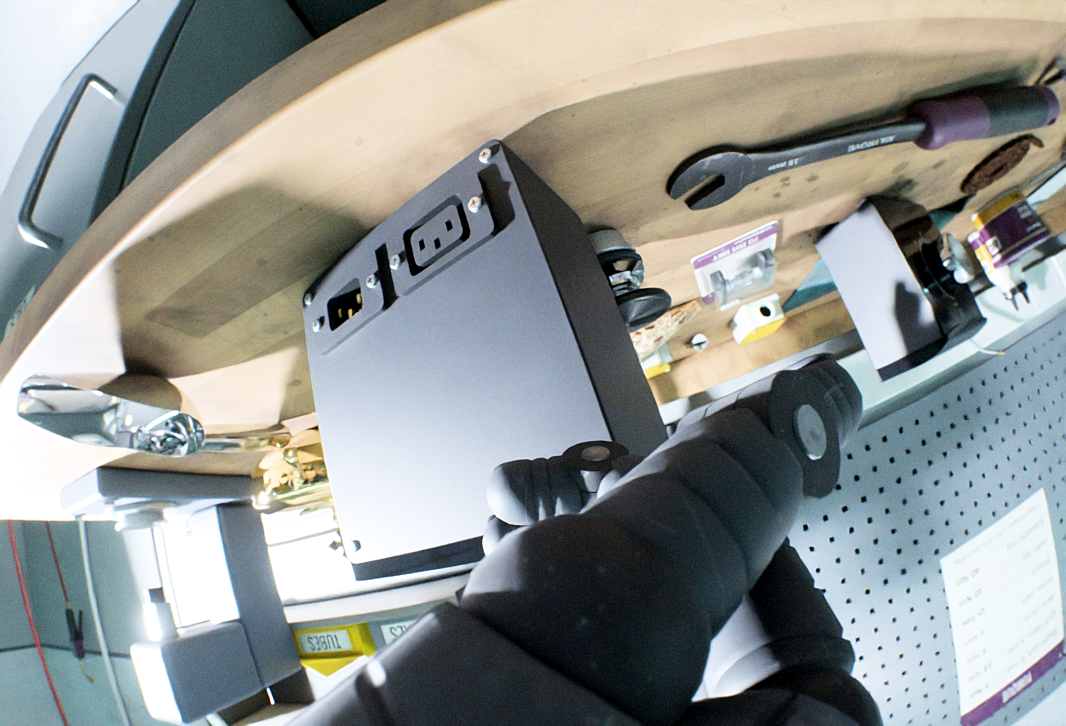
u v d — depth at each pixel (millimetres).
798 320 647
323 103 116
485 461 138
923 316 259
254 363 259
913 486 548
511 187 144
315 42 120
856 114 186
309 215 162
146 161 248
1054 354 504
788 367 68
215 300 185
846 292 326
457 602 493
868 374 574
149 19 313
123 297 151
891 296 284
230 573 463
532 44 120
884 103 178
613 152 185
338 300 189
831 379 57
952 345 261
